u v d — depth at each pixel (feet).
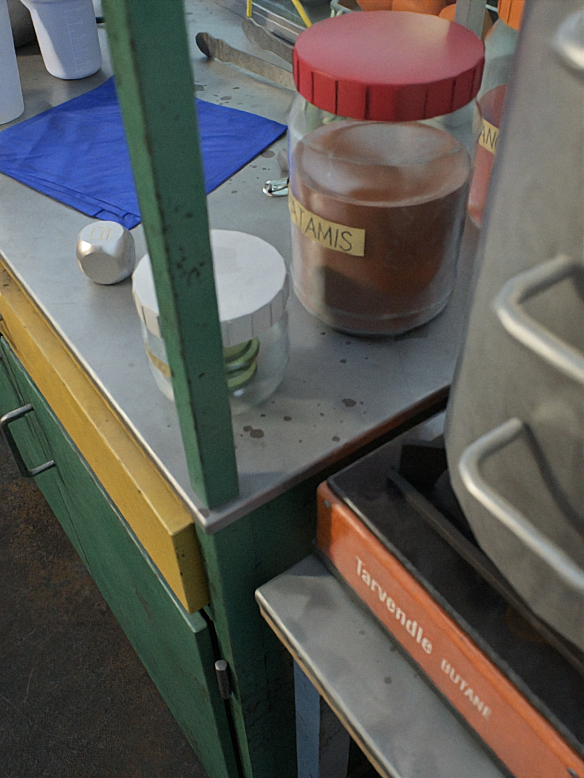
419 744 1.190
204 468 1.192
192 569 1.518
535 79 0.670
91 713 3.811
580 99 0.602
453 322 1.612
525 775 1.075
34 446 3.071
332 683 1.261
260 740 2.086
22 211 1.947
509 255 0.771
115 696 3.871
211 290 0.974
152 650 2.640
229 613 1.532
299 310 1.648
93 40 2.458
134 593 2.335
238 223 1.893
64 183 2.012
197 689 2.061
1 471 4.924
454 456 1.048
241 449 1.370
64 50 2.421
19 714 3.813
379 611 1.270
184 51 0.759
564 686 1.003
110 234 1.674
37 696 3.876
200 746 2.693
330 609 1.356
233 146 2.158
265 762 2.224
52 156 2.116
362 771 3.016
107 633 4.115
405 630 1.212
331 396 1.461
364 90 1.201
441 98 1.225
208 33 2.574
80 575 4.372
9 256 1.806
